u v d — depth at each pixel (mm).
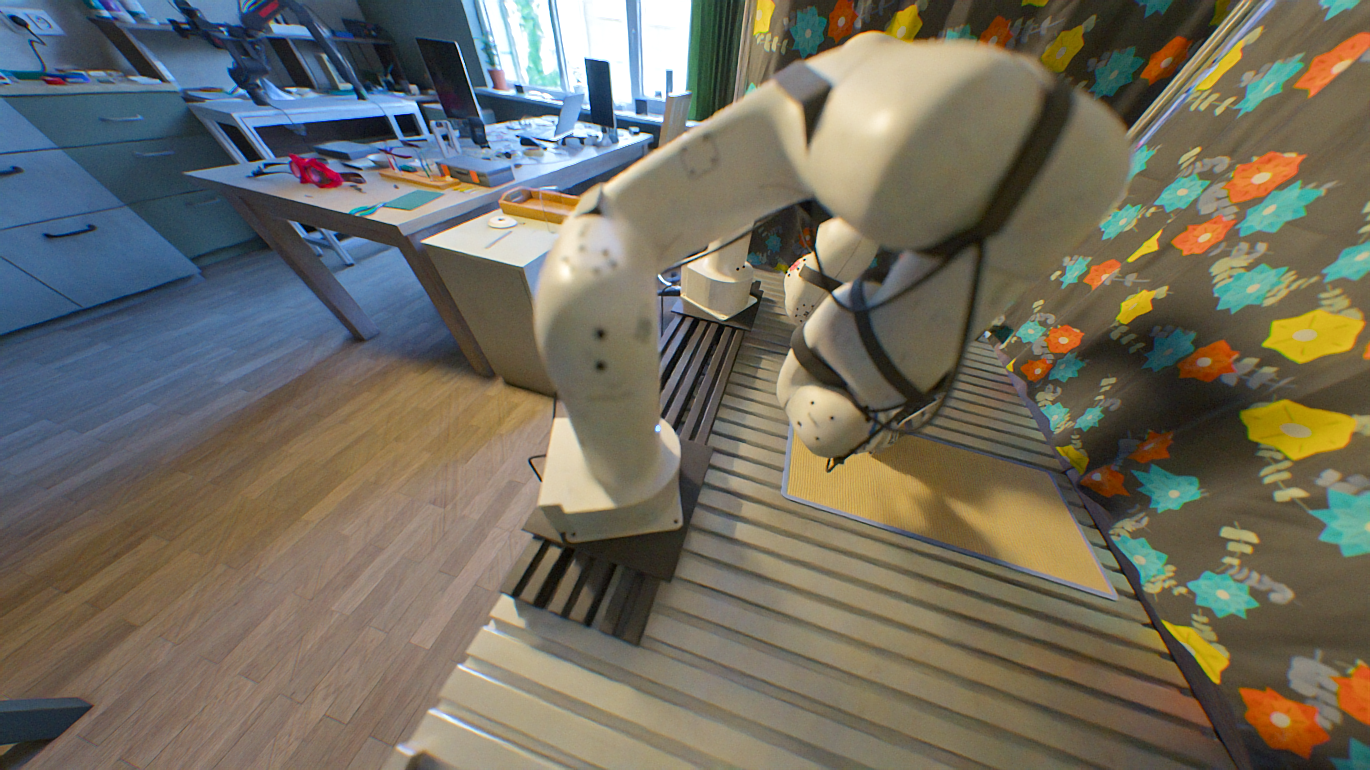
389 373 1553
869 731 304
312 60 2393
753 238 888
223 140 1703
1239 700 333
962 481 492
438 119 2558
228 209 1994
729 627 339
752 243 898
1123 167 149
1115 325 530
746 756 277
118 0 1662
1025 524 453
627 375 199
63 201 1451
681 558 380
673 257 277
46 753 714
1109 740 308
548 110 2689
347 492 1157
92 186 1501
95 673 801
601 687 298
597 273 170
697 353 581
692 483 398
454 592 988
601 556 331
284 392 1420
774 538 407
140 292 1709
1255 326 376
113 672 806
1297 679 303
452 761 259
